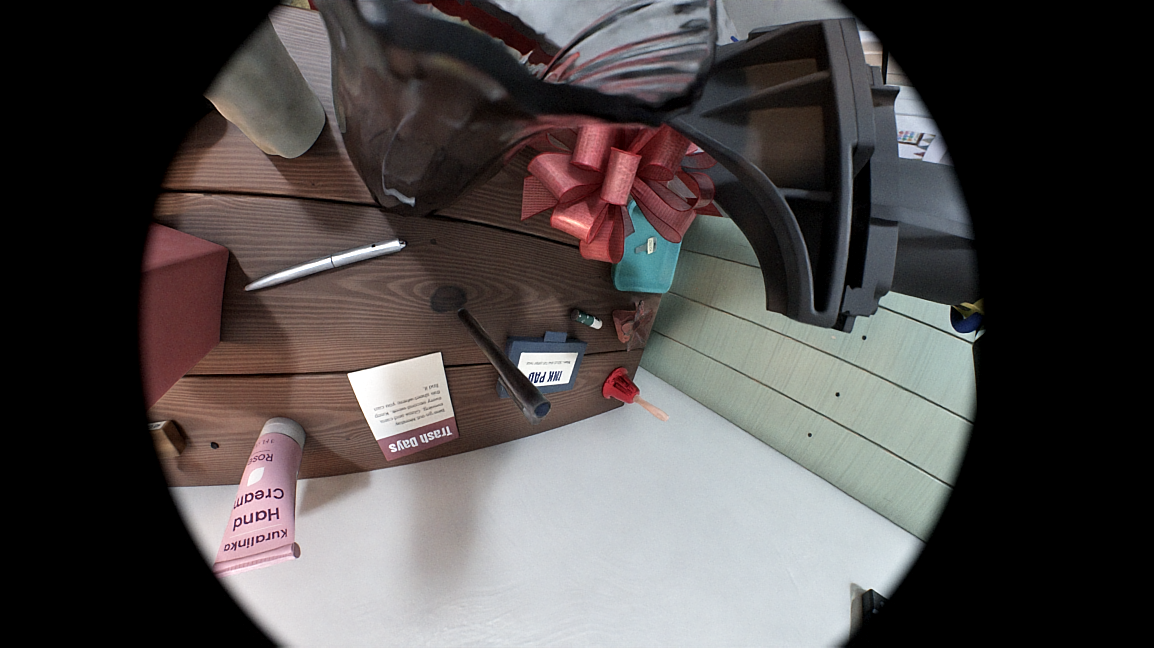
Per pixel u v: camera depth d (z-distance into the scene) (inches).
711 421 19.50
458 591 5.50
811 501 10.69
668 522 9.64
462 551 6.87
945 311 6.70
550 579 6.62
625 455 13.97
